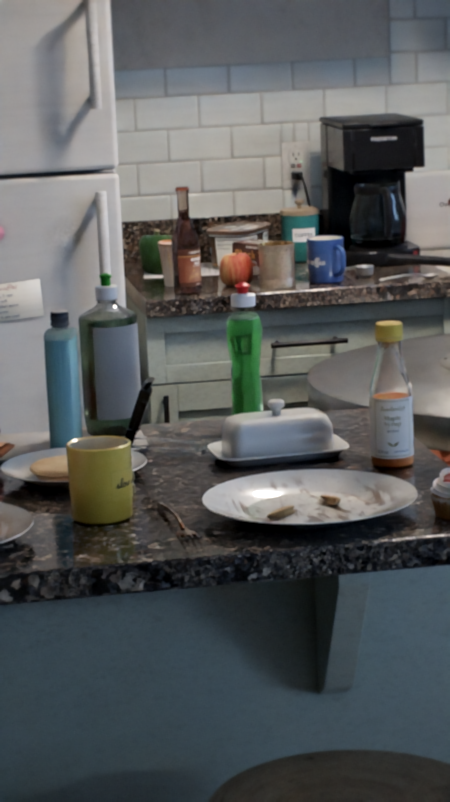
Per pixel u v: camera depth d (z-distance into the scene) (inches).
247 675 103.70
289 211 187.77
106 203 159.72
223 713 103.89
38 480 105.56
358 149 181.05
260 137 193.49
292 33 192.16
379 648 104.60
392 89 194.67
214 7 190.49
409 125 181.55
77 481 99.52
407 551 95.09
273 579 94.29
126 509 100.13
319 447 111.16
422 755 106.15
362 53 193.62
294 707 104.46
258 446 110.36
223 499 101.32
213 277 181.46
